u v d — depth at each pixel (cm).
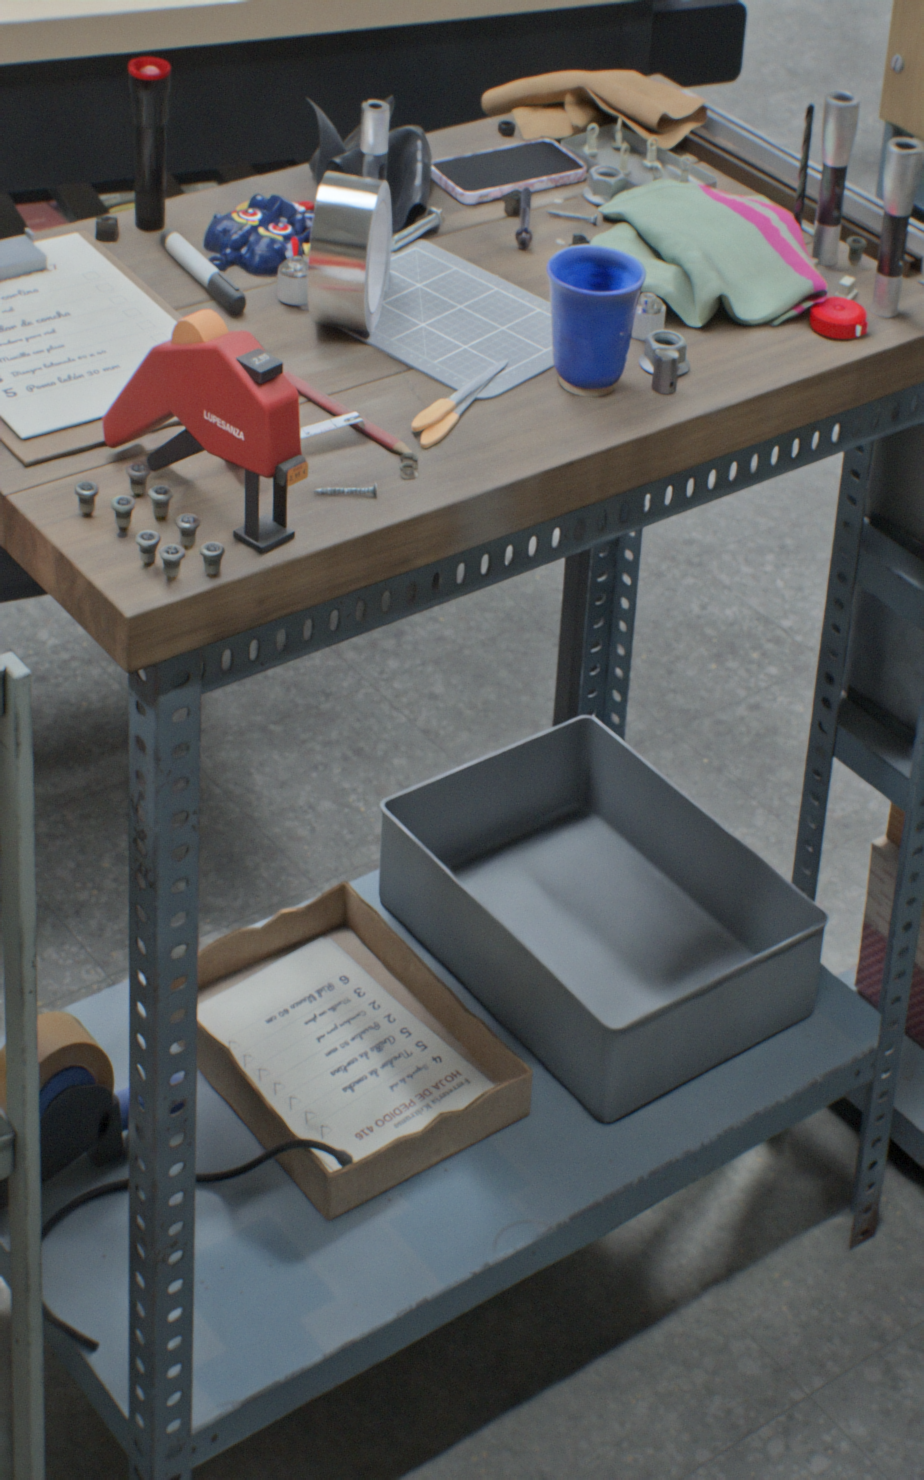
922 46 253.4
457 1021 270.0
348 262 221.1
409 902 283.1
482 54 302.4
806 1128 301.1
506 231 246.7
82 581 194.4
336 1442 260.4
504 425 216.7
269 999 273.2
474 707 363.6
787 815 348.8
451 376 222.2
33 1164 207.2
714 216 247.5
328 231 221.2
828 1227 288.8
